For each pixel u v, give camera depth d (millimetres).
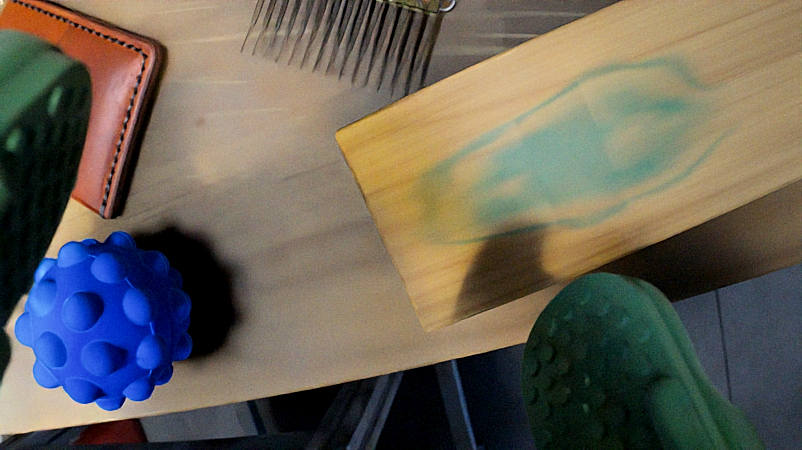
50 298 157
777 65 101
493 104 115
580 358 75
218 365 226
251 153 204
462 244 123
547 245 119
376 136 121
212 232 213
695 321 1003
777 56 101
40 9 202
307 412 1203
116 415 245
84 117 55
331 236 204
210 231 213
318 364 216
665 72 107
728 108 106
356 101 193
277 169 203
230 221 211
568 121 112
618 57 108
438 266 125
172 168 211
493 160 117
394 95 190
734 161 108
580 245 118
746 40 102
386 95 190
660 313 69
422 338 206
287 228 207
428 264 125
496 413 1119
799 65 100
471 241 121
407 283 127
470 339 202
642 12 105
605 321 74
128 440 1244
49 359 153
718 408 57
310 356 216
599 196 115
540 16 175
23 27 203
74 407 250
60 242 230
